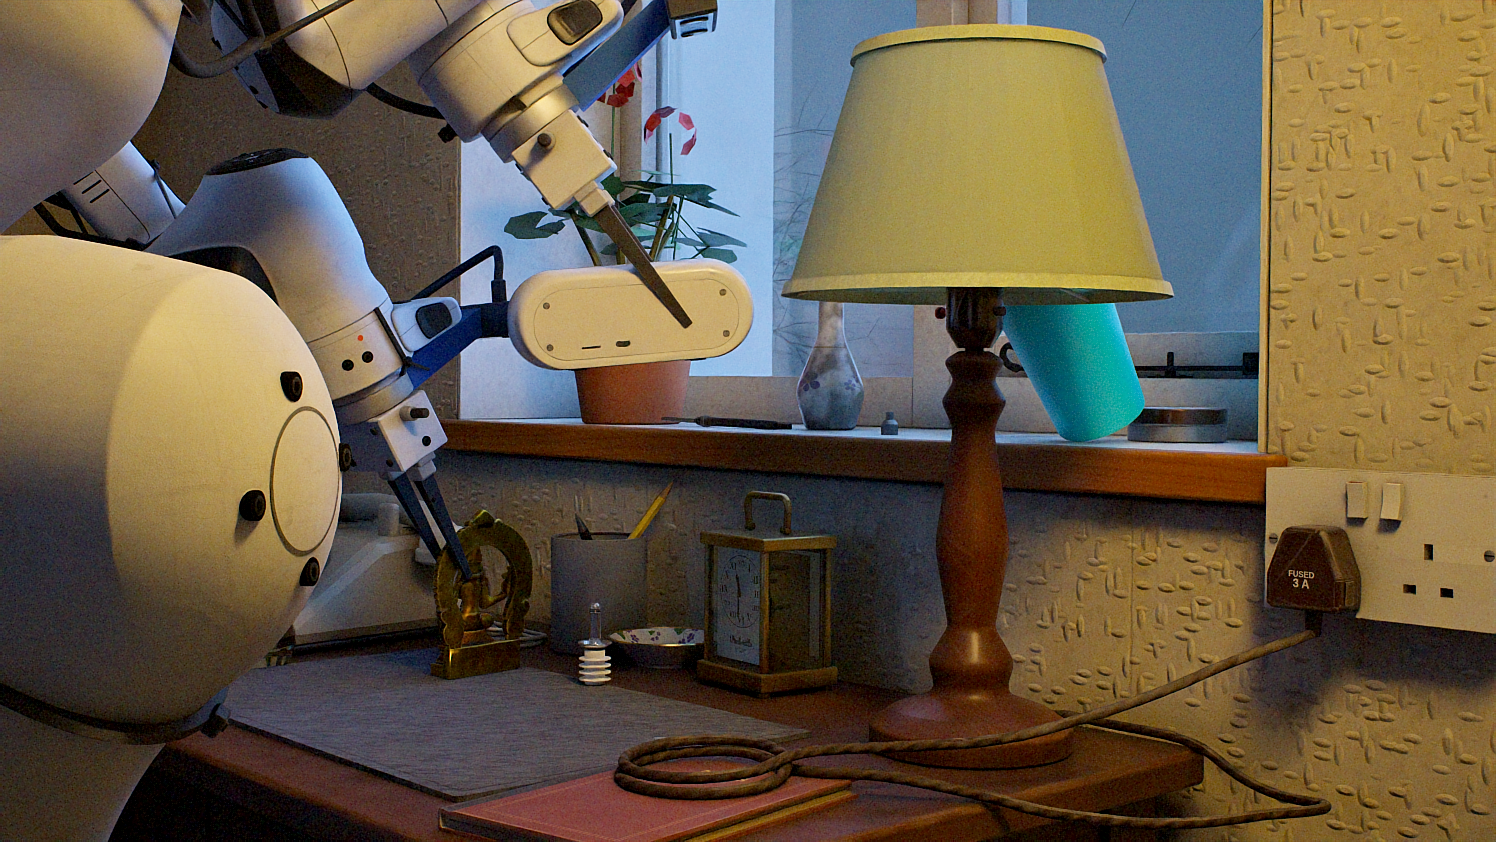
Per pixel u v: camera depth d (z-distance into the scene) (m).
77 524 0.342
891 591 1.341
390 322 1.241
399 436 1.249
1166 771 1.076
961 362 1.082
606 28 1.071
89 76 0.438
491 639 1.354
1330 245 1.060
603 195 1.056
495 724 1.148
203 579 0.357
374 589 1.500
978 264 0.981
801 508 1.416
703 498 1.509
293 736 1.105
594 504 1.628
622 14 1.080
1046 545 1.227
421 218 1.855
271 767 1.033
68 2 0.424
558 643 1.468
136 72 0.451
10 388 0.345
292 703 1.215
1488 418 0.987
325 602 1.462
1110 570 1.186
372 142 1.931
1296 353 1.078
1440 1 1.005
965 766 1.039
